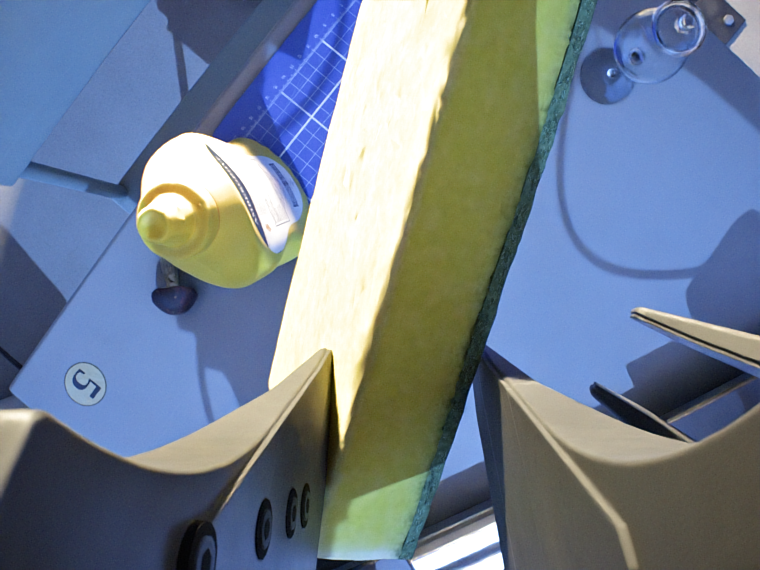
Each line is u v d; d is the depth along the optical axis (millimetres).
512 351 463
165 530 51
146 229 268
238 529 69
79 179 638
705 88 435
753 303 453
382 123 140
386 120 137
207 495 62
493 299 128
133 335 471
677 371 461
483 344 131
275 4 710
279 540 89
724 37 1117
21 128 487
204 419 477
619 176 445
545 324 460
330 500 132
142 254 463
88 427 482
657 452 64
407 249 118
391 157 130
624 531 56
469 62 109
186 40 1158
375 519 138
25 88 459
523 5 108
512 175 119
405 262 118
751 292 452
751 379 415
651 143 441
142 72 1168
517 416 97
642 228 449
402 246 118
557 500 76
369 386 125
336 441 131
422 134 114
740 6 1116
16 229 1214
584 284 455
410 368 127
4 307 1235
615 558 57
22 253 1219
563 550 75
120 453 483
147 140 1184
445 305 124
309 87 441
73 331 472
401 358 125
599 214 449
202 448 77
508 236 124
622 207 447
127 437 481
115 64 1167
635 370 462
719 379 461
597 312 458
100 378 476
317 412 122
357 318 132
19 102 465
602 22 431
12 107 462
